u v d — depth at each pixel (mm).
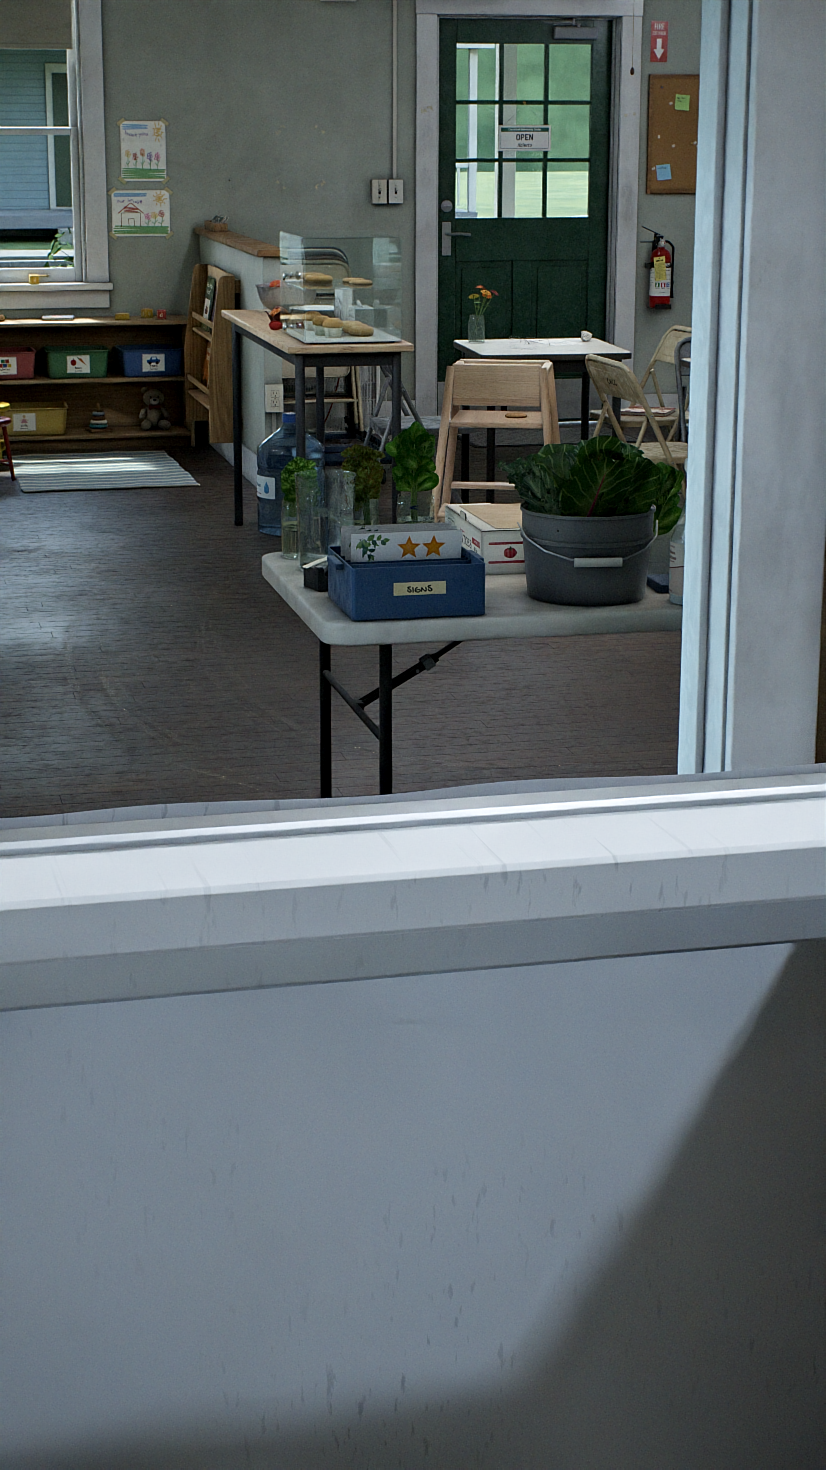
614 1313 776
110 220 12008
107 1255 734
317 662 7447
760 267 2636
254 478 10797
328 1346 753
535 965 745
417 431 5124
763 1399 801
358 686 7145
